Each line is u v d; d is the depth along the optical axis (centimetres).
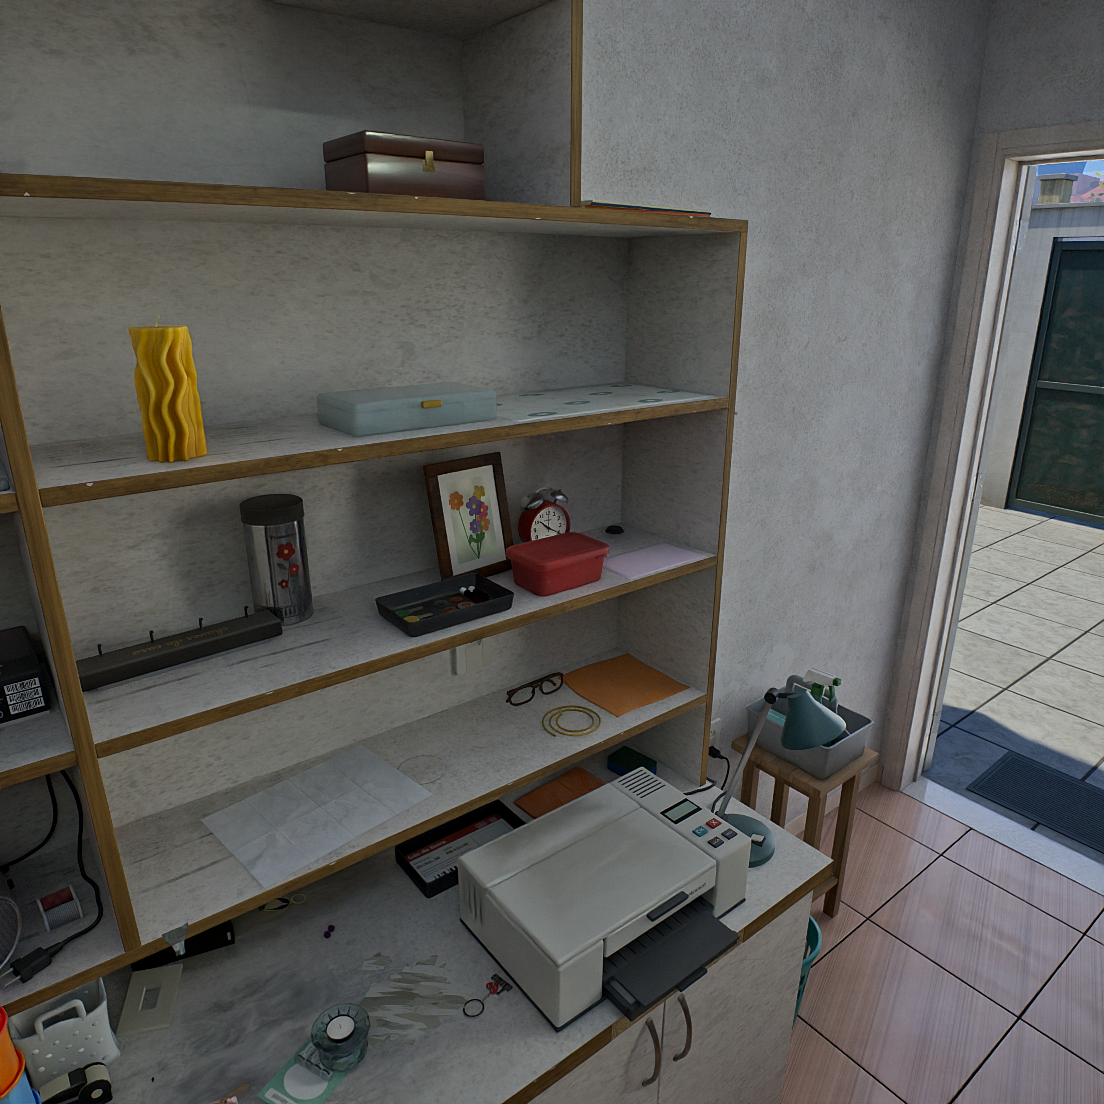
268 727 131.6
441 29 116.2
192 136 102.3
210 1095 102.5
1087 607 444.0
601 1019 114.3
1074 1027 191.1
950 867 246.1
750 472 196.0
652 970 117.2
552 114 108.4
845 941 218.6
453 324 133.5
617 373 159.2
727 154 163.4
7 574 102.2
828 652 244.0
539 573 128.5
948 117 210.3
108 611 111.2
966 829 263.3
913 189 208.5
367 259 121.3
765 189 173.2
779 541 211.6
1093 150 198.6
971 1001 199.1
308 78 109.1
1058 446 597.3
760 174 171.0
